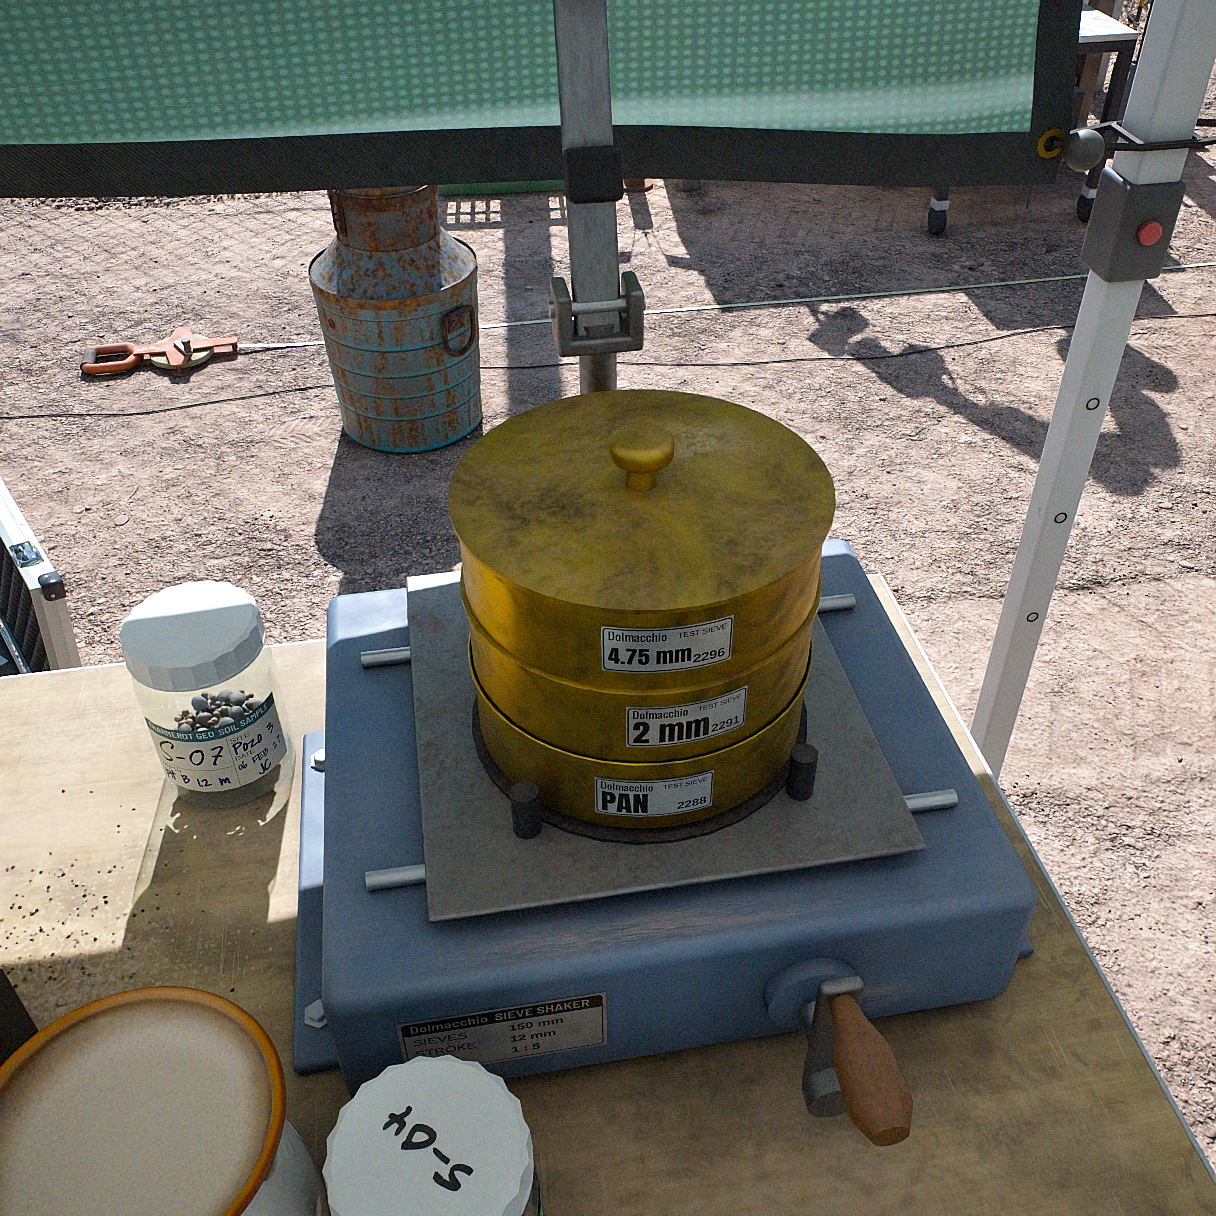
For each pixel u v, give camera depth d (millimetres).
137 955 587
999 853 520
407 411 2334
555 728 483
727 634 448
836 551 685
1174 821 1666
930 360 2675
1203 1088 1369
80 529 2216
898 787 534
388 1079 424
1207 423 2462
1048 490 911
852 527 2199
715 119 689
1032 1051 544
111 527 2220
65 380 2642
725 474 491
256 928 598
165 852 635
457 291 2232
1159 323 2801
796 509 472
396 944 487
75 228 3284
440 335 2256
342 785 553
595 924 494
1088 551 2137
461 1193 394
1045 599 979
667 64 666
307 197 3440
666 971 489
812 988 496
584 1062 523
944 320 2822
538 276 3025
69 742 697
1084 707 1838
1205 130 3800
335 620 644
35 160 631
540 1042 506
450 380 2332
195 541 2184
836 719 566
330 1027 480
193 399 2574
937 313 2850
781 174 712
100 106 617
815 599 497
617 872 499
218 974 578
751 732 493
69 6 583
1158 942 1517
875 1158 507
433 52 637
